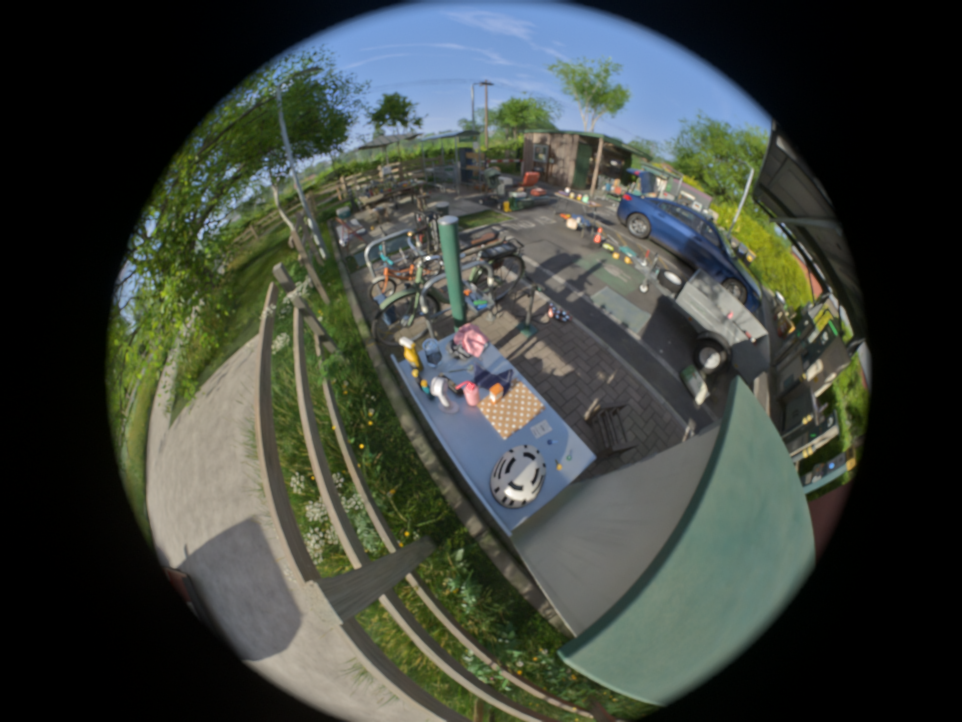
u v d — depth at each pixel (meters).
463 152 5.740
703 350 2.027
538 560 0.461
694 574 0.107
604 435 1.593
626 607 0.106
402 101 3.880
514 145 14.301
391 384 1.990
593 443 1.767
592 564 0.281
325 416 1.630
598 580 0.223
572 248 3.677
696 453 0.315
